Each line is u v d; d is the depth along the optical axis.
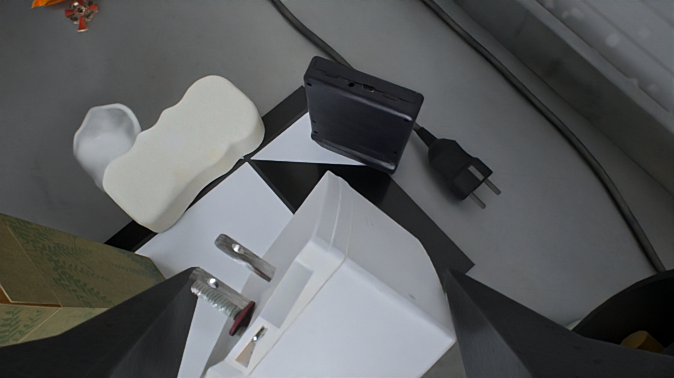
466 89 0.438
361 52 0.451
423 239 0.398
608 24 0.376
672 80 0.364
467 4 0.448
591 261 0.393
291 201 0.410
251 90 0.443
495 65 0.438
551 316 0.382
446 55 0.447
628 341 0.164
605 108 0.398
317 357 0.113
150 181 0.378
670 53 0.350
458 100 0.435
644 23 0.351
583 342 0.088
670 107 0.383
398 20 0.459
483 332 0.100
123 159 0.387
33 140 0.435
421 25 0.457
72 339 0.087
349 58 0.449
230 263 0.397
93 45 0.460
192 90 0.403
